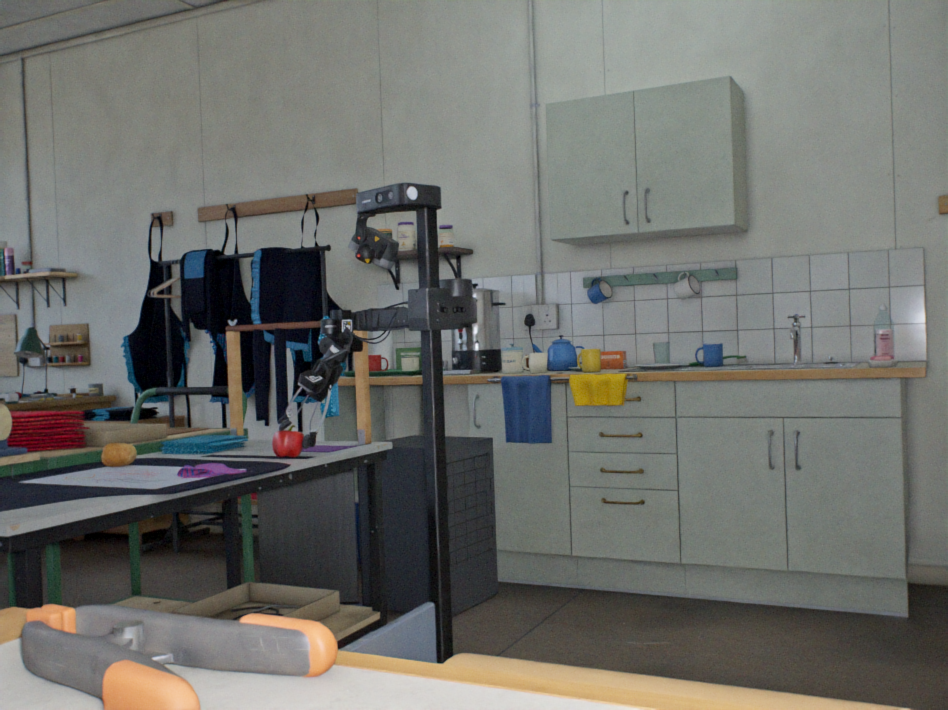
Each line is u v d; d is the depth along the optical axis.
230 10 5.268
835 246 3.919
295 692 0.402
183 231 5.469
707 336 4.154
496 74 4.569
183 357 5.403
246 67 5.232
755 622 3.385
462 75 4.650
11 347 6.118
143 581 4.325
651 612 3.553
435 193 2.163
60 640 0.418
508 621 3.506
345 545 3.757
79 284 5.852
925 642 3.106
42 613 0.455
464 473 3.649
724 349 4.124
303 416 5.136
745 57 4.054
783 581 3.572
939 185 3.743
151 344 5.425
